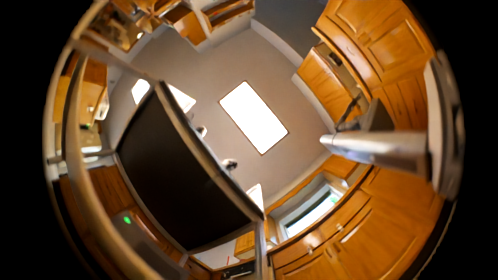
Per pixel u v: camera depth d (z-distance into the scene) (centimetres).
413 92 26.7
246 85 215.0
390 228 25.6
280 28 216.5
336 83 130.2
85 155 30.9
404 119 44.9
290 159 230.4
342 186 143.0
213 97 225.3
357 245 36.1
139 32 209.6
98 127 185.4
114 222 16.9
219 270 78.2
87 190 7.4
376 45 35.3
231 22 171.6
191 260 77.3
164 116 68.9
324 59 118.6
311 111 226.2
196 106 226.0
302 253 59.4
